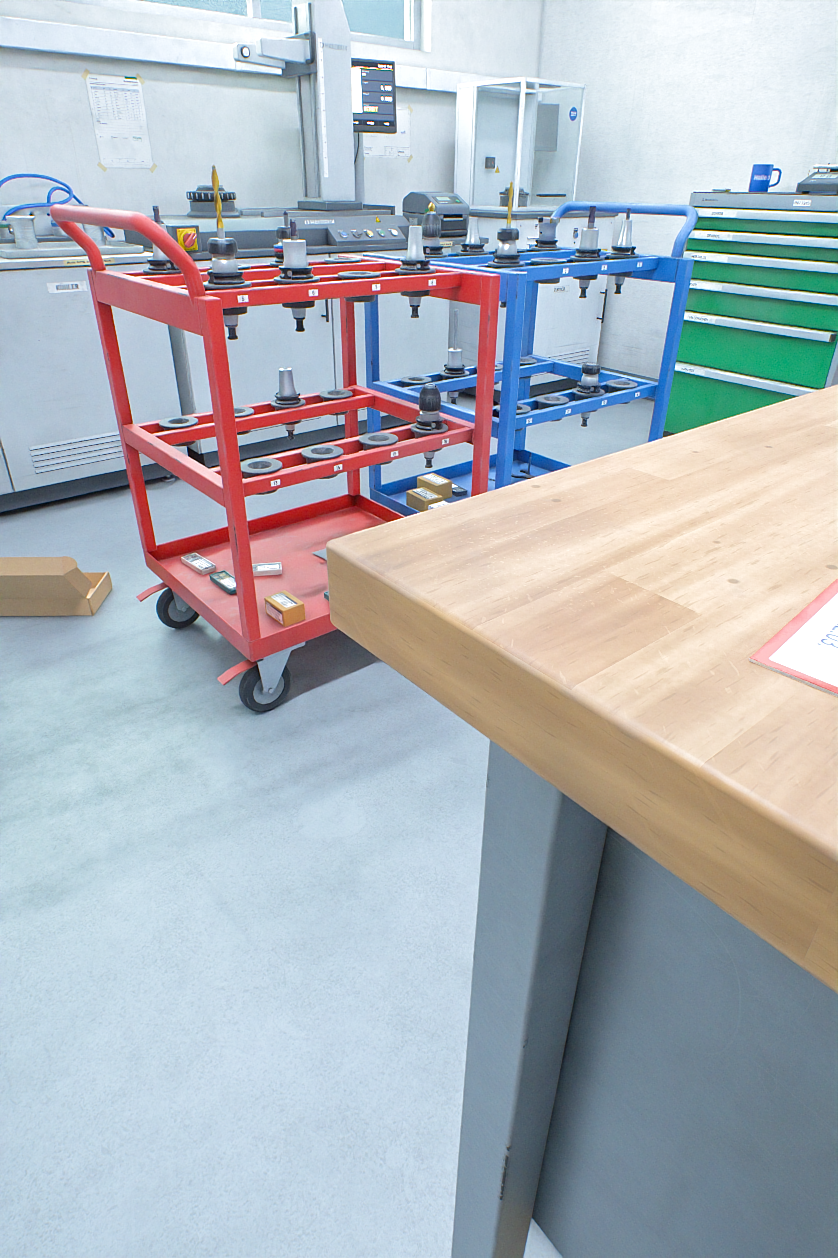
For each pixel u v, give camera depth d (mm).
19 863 1276
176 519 2566
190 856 1294
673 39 3368
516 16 3734
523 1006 389
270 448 3092
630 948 379
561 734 221
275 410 1844
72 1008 1056
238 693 1705
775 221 2664
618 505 333
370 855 1301
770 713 203
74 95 2719
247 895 1225
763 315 2800
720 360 2985
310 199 3030
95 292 1531
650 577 273
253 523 2026
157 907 1203
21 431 2422
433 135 3705
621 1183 460
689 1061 372
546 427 3582
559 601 256
